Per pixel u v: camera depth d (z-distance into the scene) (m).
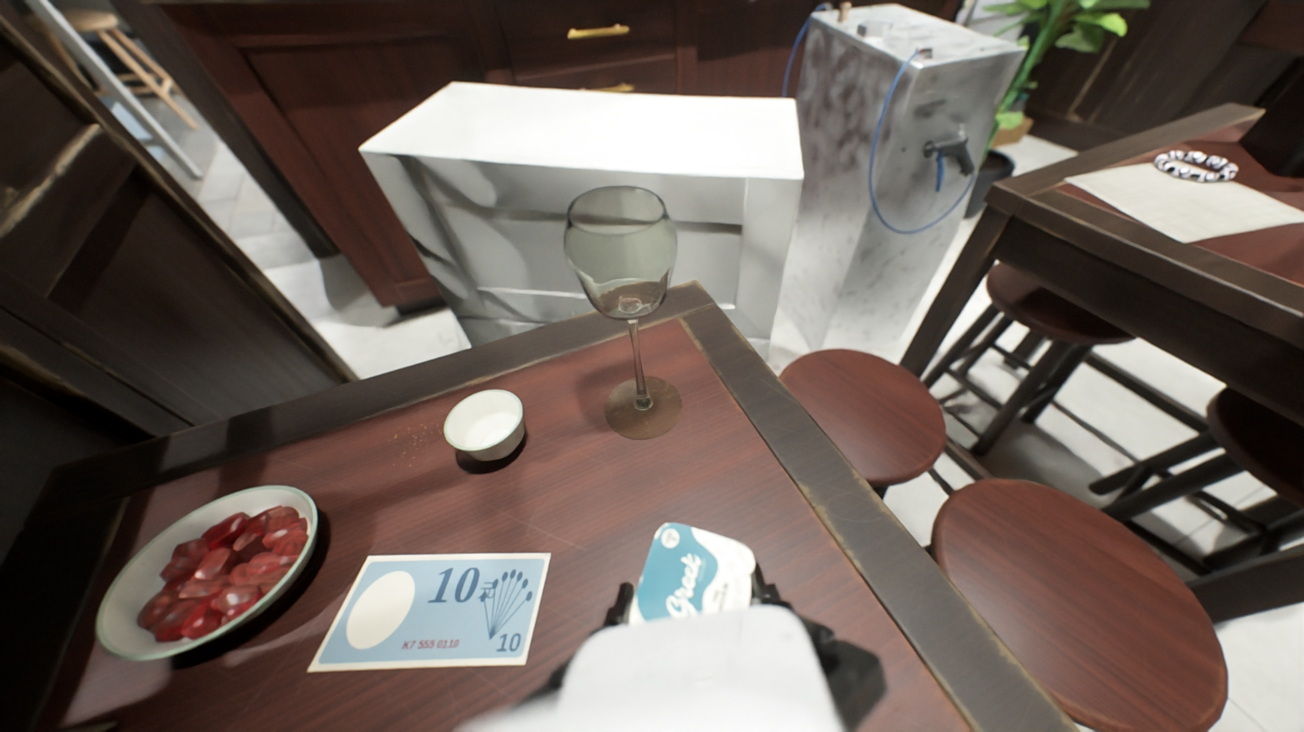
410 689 0.300
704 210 0.785
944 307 0.929
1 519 0.471
